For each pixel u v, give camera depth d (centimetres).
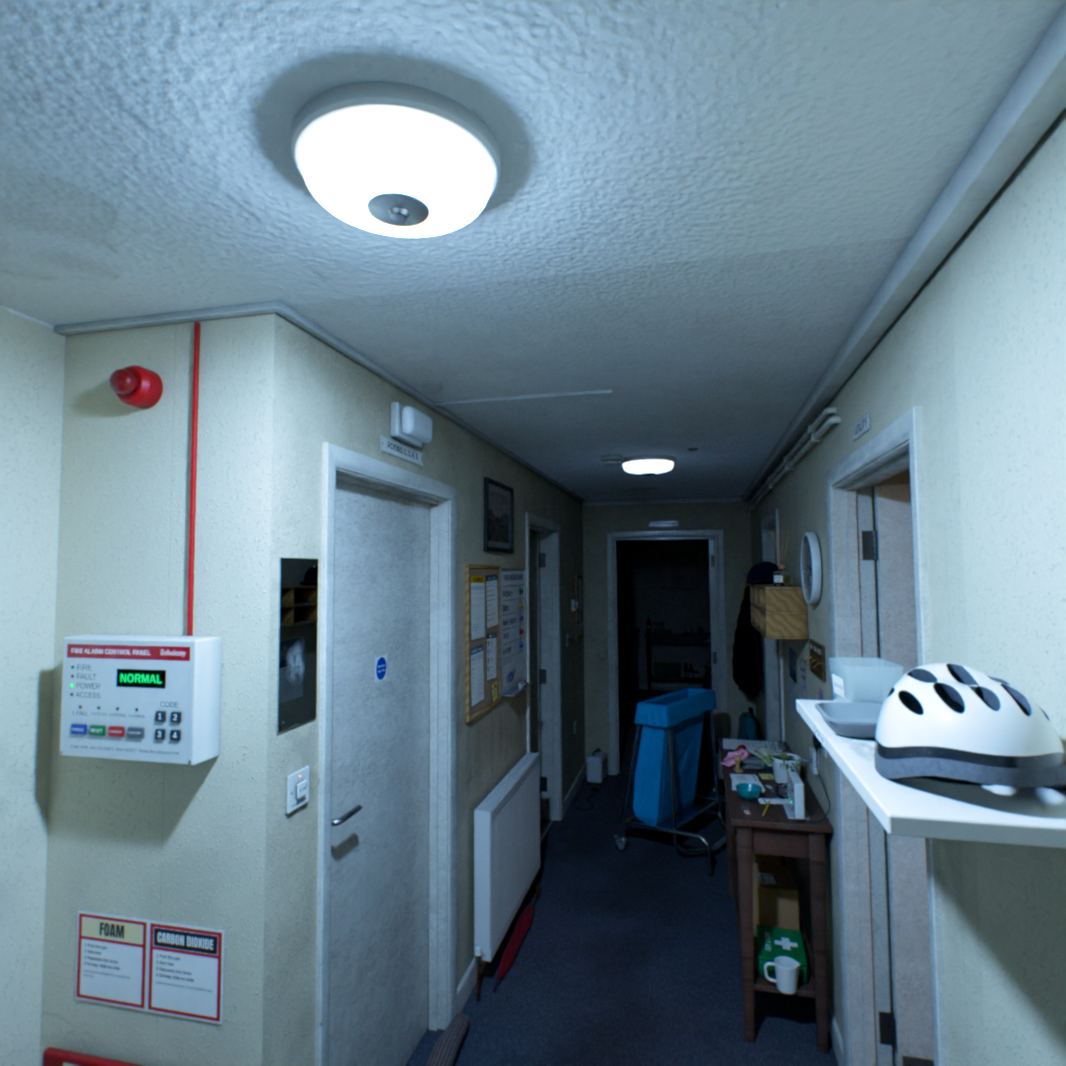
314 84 84.0
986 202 102.8
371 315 159.5
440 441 254.1
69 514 164.4
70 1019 156.1
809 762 285.0
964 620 118.3
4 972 150.0
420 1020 242.7
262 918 146.0
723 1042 241.5
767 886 276.2
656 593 965.6
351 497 201.2
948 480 124.4
